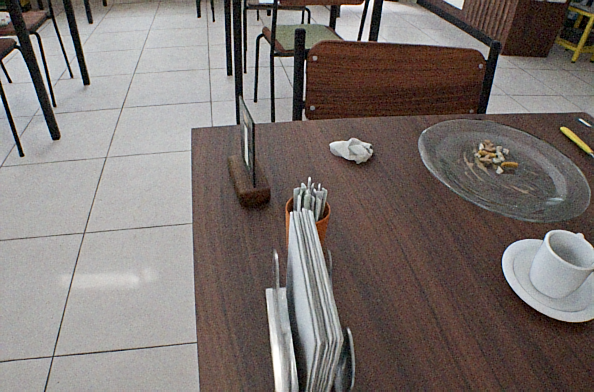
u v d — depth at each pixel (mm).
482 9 3583
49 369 1038
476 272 417
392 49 778
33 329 1129
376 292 392
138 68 2699
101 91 2400
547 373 326
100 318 1181
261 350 337
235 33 1807
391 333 356
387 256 430
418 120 677
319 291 252
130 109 2225
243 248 428
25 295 1220
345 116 839
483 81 839
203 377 314
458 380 321
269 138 602
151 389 1024
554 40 3430
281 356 298
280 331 295
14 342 1090
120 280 1301
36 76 1725
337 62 781
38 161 1798
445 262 426
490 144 607
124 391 1013
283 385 293
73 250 1387
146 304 1236
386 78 807
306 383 263
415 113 853
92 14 3806
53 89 2411
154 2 4209
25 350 1074
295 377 314
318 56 771
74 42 2279
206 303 371
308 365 250
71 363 1059
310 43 1860
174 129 2069
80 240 1427
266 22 3681
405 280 405
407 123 666
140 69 2686
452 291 396
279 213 474
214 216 464
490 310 378
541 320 370
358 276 406
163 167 1805
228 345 339
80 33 3313
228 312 365
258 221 462
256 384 313
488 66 817
